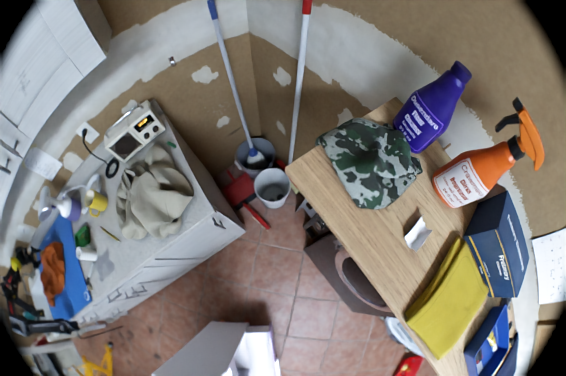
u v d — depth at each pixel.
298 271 1.398
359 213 0.291
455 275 0.227
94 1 0.152
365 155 0.299
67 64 0.156
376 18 0.271
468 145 0.269
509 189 0.197
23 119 0.115
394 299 0.243
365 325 1.229
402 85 0.346
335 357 1.137
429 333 0.200
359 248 0.273
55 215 0.569
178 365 0.486
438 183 0.285
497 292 0.184
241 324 1.088
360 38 0.348
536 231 0.127
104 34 0.230
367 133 0.324
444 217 0.286
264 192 1.598
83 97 0.411
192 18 0.494
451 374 0.156
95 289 0.502
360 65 0.412
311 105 0.733
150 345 1.101
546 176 0.090
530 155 0.092
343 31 0.370
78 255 0.464
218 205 0.825
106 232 0.586
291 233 1.494
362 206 0.290
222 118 1.129
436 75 0.253
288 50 0.603
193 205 0.641
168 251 0.733
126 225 0.524
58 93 0.180
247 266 1.408
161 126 0.705
